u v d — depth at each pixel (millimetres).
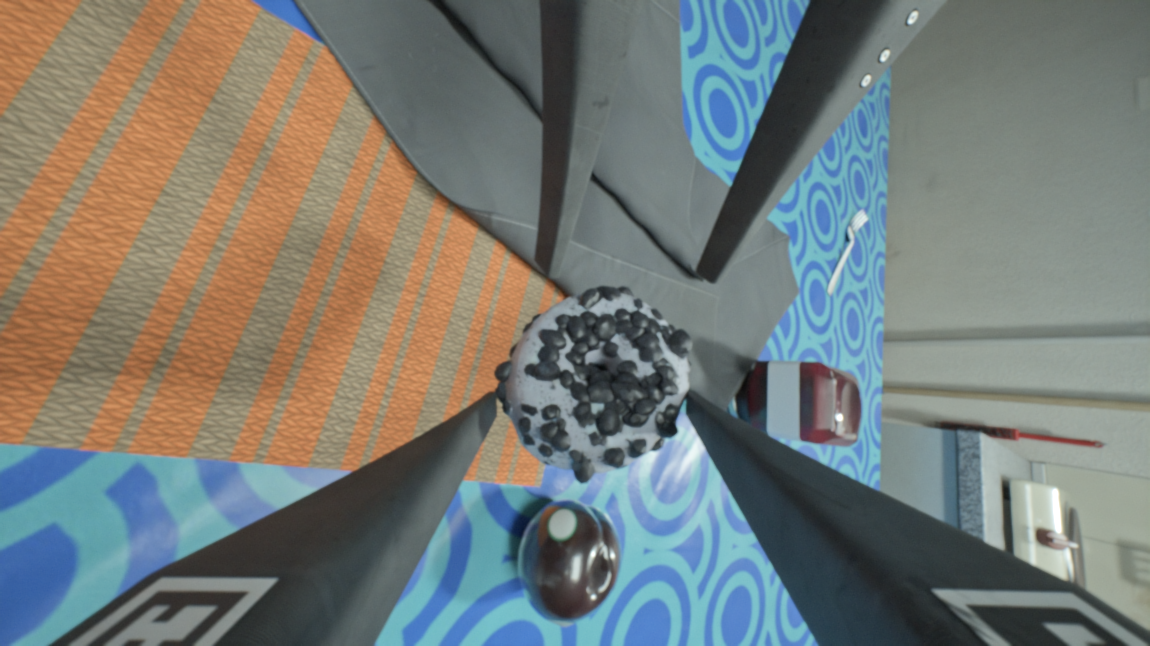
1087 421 879
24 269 134
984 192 1143
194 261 159
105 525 143
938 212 1221
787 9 521
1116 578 793
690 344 145
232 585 53
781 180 120
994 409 1001
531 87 249
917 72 1395
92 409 141
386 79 206
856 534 62
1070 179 1009
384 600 72
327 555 60
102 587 142
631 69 326
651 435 138
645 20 341
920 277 1210
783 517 78
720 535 360
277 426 172
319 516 69
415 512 85
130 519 146
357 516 69
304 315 180
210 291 162
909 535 61
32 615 133
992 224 1108
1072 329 935
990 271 1082
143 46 155
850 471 547
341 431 186
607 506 283
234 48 171
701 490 348
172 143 158
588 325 149
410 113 212
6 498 131
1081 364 909
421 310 211
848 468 544
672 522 323
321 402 182
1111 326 890
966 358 1071
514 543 238
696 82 385
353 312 192
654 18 348
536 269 248
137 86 153
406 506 81
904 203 1306
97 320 143
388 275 202
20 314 133
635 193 298
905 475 685
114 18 151
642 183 315
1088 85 1034
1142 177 917
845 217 599
